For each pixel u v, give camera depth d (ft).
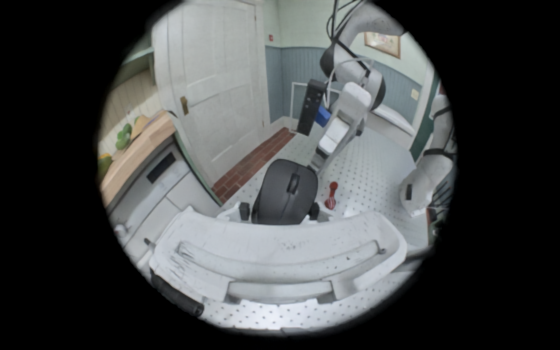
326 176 1.073
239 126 4.199
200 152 3.133
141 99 0.885
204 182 1.024
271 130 5.850
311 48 3.157
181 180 0.878
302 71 4.178
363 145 1.401
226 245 0.185
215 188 3.827
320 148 0.401
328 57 0.577
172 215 0.784
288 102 5.644
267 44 3.166
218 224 0.248
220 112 3.276
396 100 2.227
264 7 1.592
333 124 0.411
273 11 1.975
